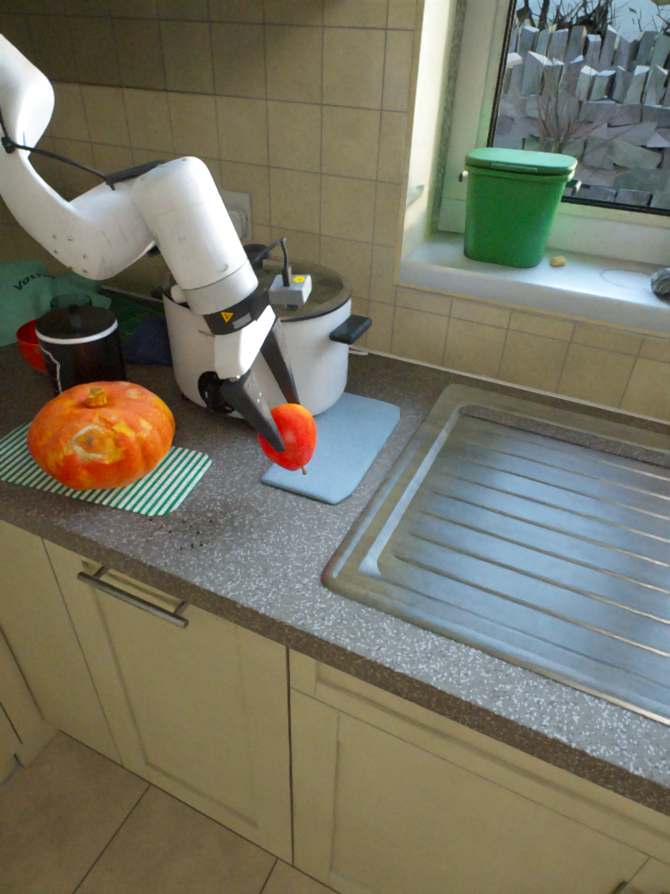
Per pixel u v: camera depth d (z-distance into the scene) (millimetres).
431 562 695
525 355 994
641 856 622
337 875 1022
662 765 507
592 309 915
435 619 619
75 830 1262
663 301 890
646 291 922
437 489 804
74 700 1144
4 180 544
